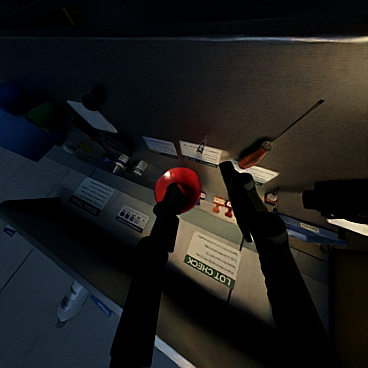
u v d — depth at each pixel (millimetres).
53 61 231
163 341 319
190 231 658
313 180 224
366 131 132
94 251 588
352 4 380
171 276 588
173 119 234
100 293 379
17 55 258
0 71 349
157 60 155
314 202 213
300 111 140
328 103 125
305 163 199
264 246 51
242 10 471
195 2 500
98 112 310
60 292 620
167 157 393
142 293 68
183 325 399
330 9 401
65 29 192
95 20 698
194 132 242
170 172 408
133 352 54
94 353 513
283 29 104
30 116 350
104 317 557
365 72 100
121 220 730
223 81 146
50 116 379
